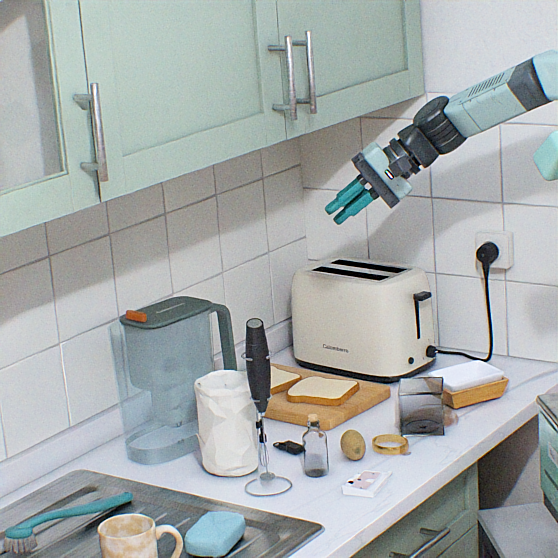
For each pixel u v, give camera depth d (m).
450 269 2.899
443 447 2.467
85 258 2.537
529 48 2.677
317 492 2.332
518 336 2.850
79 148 2.053
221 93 2.315
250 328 2.280
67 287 2.507
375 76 2.679
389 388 2.707
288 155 2.999
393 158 2.384
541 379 2.740
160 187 2.681
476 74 2.755
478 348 2.911
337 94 2.569
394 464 2.415
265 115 2.402
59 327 2.501
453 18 2.751
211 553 2.135
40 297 2.457
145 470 2.472
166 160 2.210
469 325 2.908
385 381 2.781
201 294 2.812
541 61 2.208
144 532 2.019
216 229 2.829
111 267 2.594
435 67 2.802
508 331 2.860
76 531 2.270
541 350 2.829
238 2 2.327
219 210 2.831
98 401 2.602
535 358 2.841
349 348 2.804
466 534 2.546
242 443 2.392
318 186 3.029
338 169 2.988
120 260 2.612
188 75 2.244
